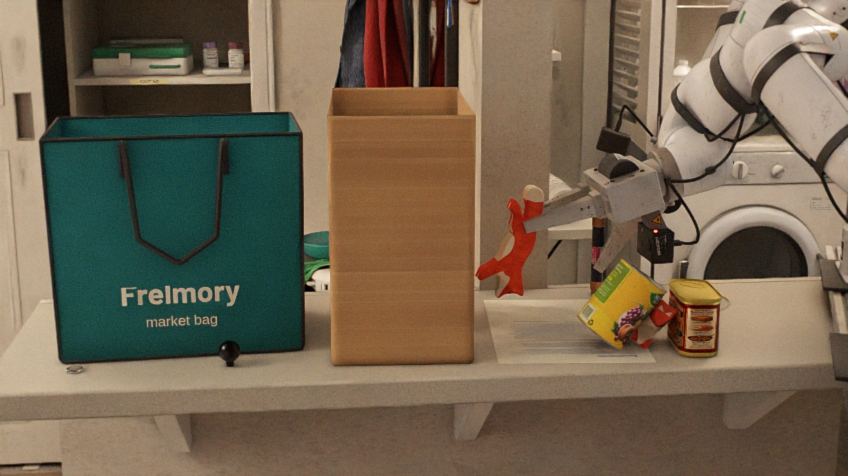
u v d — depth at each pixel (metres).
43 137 1.563
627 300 1.640
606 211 1.686
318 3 3.262
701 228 3.857
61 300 1.603
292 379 1.569
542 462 1.934
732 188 3.836
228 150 1.593
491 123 1.911
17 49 3.239
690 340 1.645
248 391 1.551
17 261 3.369
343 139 1.548
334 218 1.570
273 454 1.883
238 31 4.040
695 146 1.706
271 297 1.651
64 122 1.740
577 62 3.372
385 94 1.844
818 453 1.982
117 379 1.569
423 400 1.579
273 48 3.265
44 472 3.484
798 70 1.443
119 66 3.584
